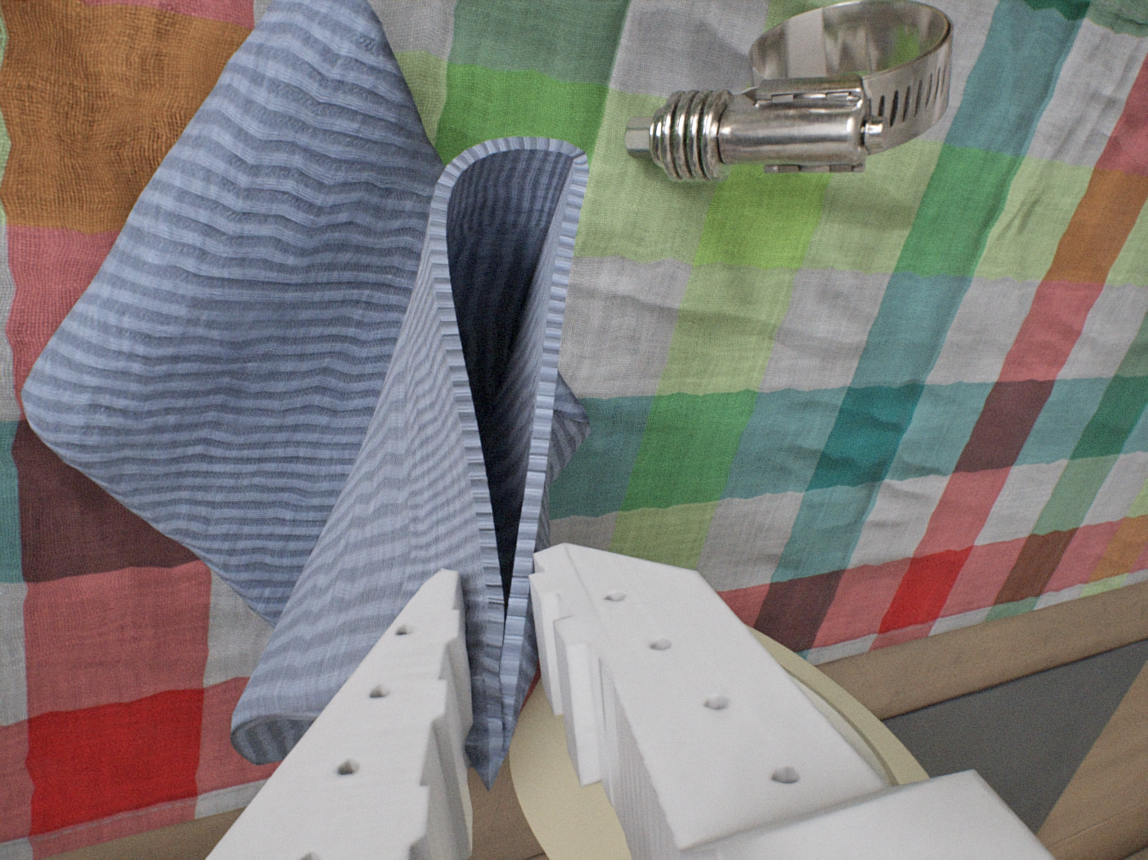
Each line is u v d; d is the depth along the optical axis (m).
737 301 0.254
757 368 0.271
